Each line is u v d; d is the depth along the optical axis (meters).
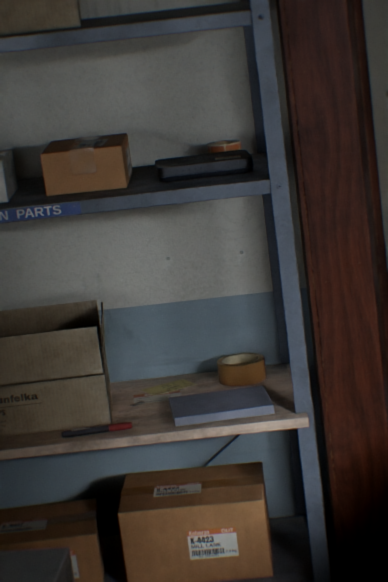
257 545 3.269
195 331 3.524
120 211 3.455
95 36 2.972
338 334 3.282
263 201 3.432
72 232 3.465
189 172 3.127
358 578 3.416
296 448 3.571
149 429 3.159
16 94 3.390
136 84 3.388
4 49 2.976
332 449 3.343
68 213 3.054
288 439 3.589
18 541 3.297
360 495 3.369
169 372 3.546
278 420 3.126
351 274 3.251
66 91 3.390
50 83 3.385
